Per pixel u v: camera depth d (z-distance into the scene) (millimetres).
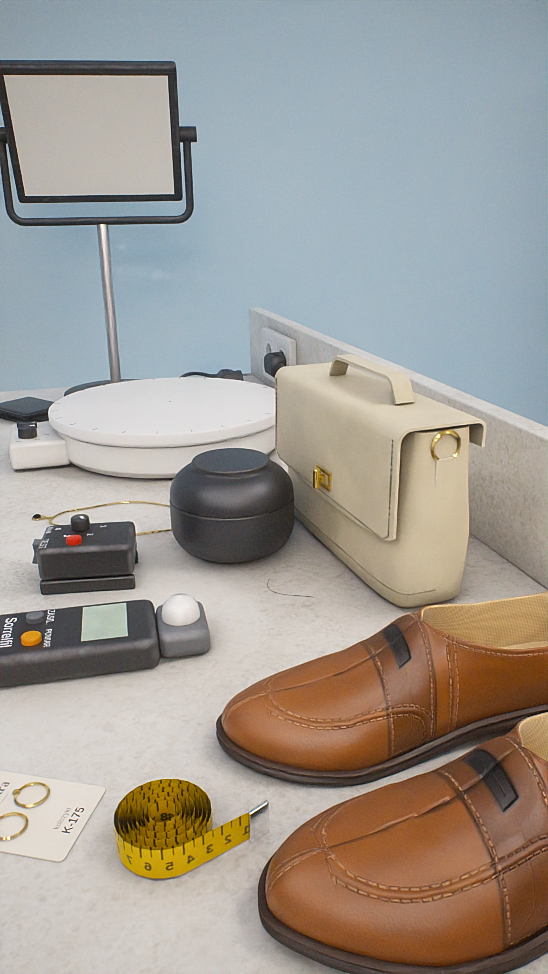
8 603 594
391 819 327
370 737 401
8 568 652
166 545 693
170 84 1071
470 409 683
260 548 634
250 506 618
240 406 934
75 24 1226
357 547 613
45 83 1052
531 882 301
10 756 427
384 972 296
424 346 1594
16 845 365
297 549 681
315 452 652
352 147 1417
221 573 638
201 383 1061
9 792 398
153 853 340
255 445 890
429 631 419
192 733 443
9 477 877
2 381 1373
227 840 358
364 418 561
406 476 535
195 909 332
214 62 1303
